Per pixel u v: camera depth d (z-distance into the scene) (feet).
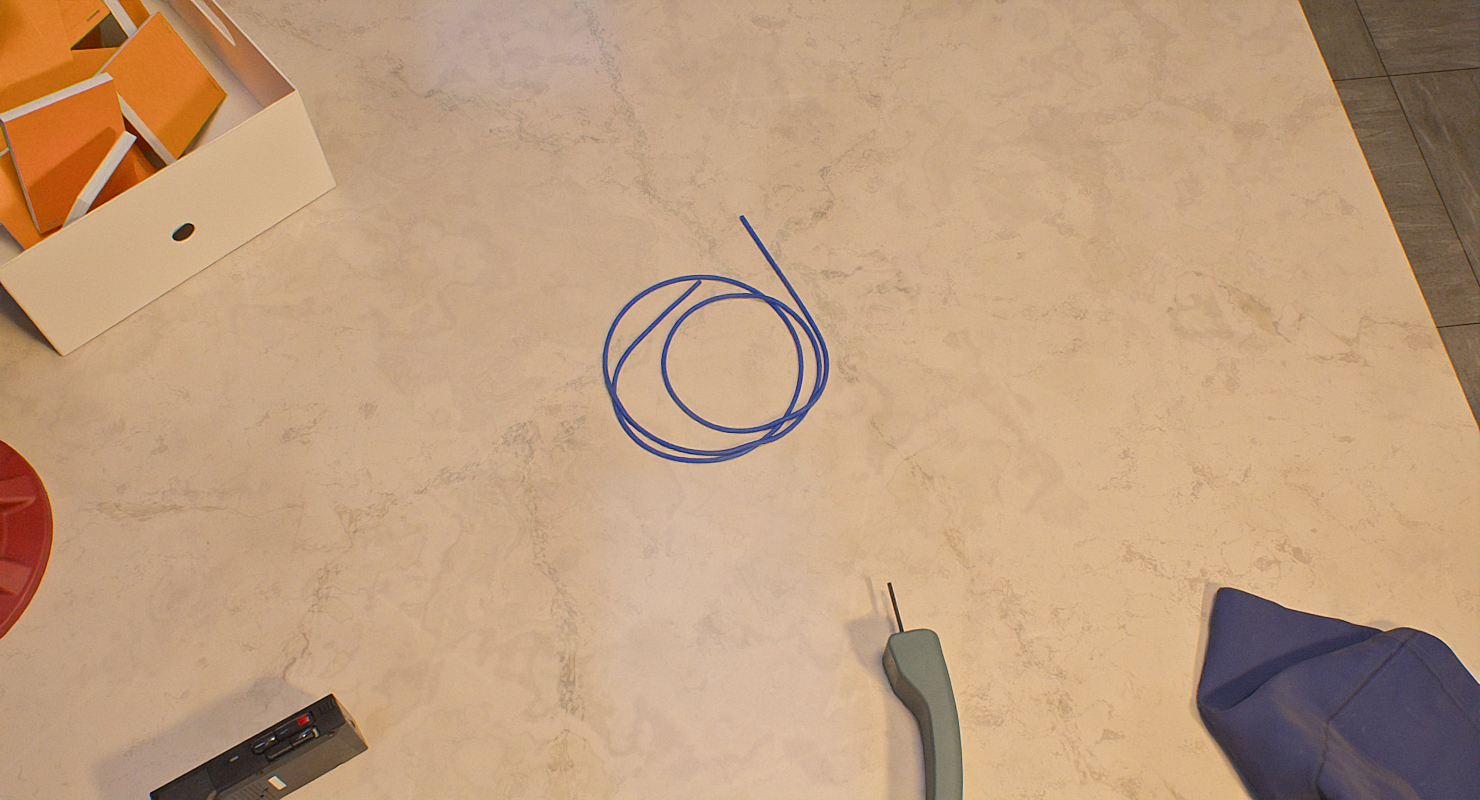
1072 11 4.199
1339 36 7.242
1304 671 3.136
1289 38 4.157
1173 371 3.609
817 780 3.102
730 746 3.135
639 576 3.326
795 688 3.200
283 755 2.913
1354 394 3.583
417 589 3.304
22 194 3.616
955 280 3.735
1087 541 3.381
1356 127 6.957
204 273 3.720
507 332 3.643
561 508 3.407
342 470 3.449
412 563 3.335
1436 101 7.042
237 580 3.310
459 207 3.831
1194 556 3.366
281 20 4.147
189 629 3.251
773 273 3.740
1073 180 3.898
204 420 3.511
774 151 3.935
